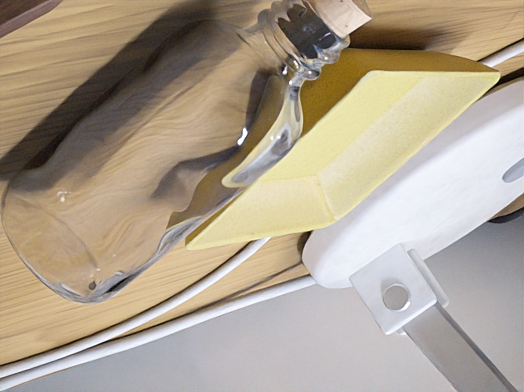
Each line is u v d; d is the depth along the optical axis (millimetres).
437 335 543
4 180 338
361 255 530
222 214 391
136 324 505
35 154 335
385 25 391
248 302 559
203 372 579
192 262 489
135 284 474
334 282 555
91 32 296
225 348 594
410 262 544
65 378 538
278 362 606
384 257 547
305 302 638
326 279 548
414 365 653
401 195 497
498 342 697
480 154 498
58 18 282
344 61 369
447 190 516
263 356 603
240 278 545
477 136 491
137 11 300
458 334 542
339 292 655
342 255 524
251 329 609
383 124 445
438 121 440
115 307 485
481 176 527
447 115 438
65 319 464
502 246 749
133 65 322
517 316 719
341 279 550
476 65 419
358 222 505
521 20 458
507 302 721
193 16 317
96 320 486
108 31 300
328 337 633
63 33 289
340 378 621
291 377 605
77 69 308
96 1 285
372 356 641
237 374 589
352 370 628
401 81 426
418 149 447
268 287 564
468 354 538
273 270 563
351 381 623
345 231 510
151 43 318
